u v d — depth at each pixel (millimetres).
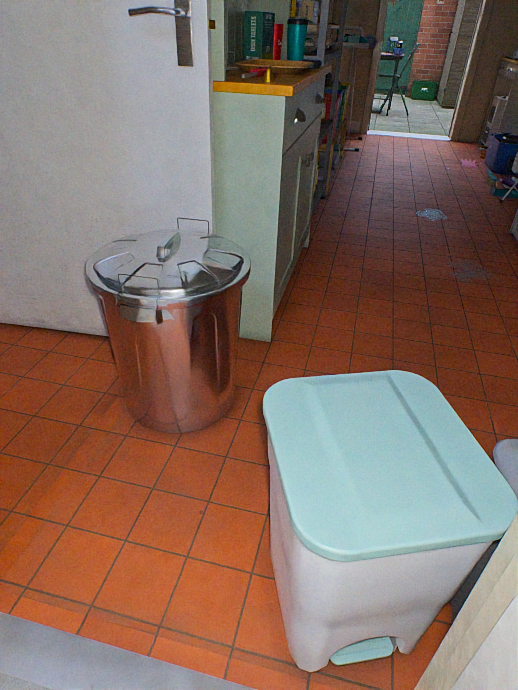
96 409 1406
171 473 1216
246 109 1307
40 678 829
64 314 1695
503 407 1476
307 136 1796
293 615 768
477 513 608
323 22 1946
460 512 602
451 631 596
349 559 565
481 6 4555
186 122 1248
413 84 7941
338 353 1691
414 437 707
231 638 894
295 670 853
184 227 1421
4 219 1513
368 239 2621
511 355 1717
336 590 633
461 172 3957
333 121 2928
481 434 1373
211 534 1075
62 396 1449
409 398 795
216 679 837
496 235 2741
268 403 773
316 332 1803
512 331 1857
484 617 469
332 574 608
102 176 1374
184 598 953
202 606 942
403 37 7858
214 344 1192
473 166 4111
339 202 3161
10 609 924
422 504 607
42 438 1302
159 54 1167
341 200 3199
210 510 1128
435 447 703
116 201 1411
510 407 1477
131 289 1051
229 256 1184
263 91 1271
